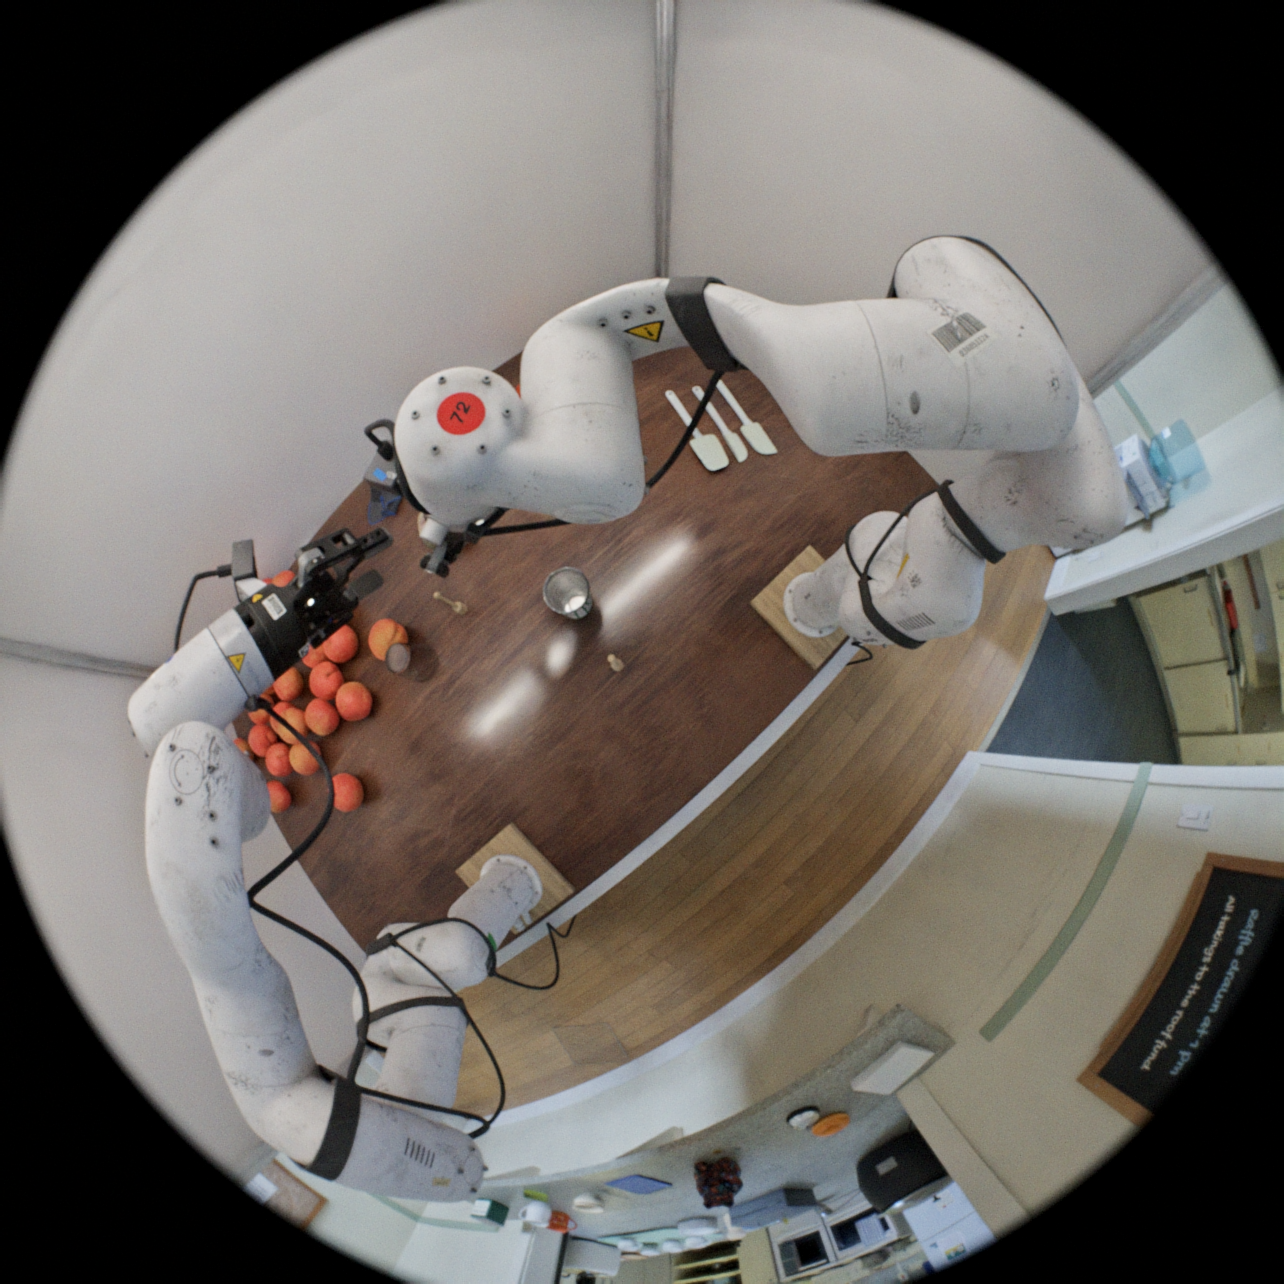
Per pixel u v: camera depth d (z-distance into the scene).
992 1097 0.231
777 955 1.325
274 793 0.602
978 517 0.266
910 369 0.117
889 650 1.515
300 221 0.171
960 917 0.838
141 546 0.293
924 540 0.321
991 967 0.585
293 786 0.670
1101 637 1.533
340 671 0.712
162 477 0.276
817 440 0.164
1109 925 0.339
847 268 0.504
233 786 0.128
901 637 0.375
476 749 0.693
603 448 0.195
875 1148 0.378
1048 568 1.590
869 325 0.116
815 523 0.760
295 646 0.232
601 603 0.734
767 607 0.716
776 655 0.721
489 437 0.170
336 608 0.305
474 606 0.733
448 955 0.342
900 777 1.437
